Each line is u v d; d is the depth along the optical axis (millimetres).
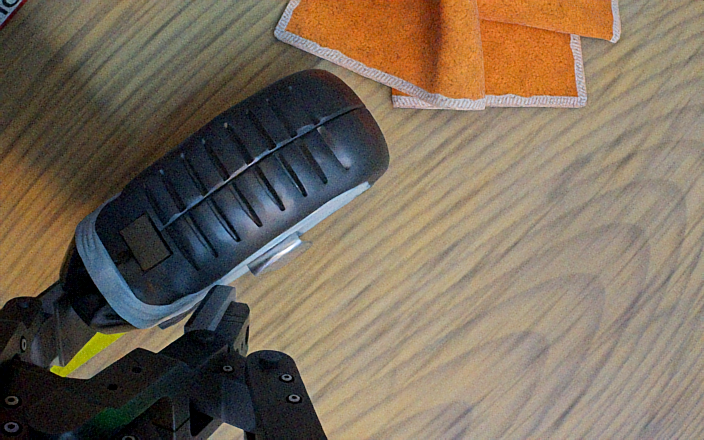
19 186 237
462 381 234
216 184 159
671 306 233
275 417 117
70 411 94
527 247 234
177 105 237
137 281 160
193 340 145
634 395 233
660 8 236
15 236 236
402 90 229
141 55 237
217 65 237
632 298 234
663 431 232
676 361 233
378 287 235
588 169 235
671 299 233
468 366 234
